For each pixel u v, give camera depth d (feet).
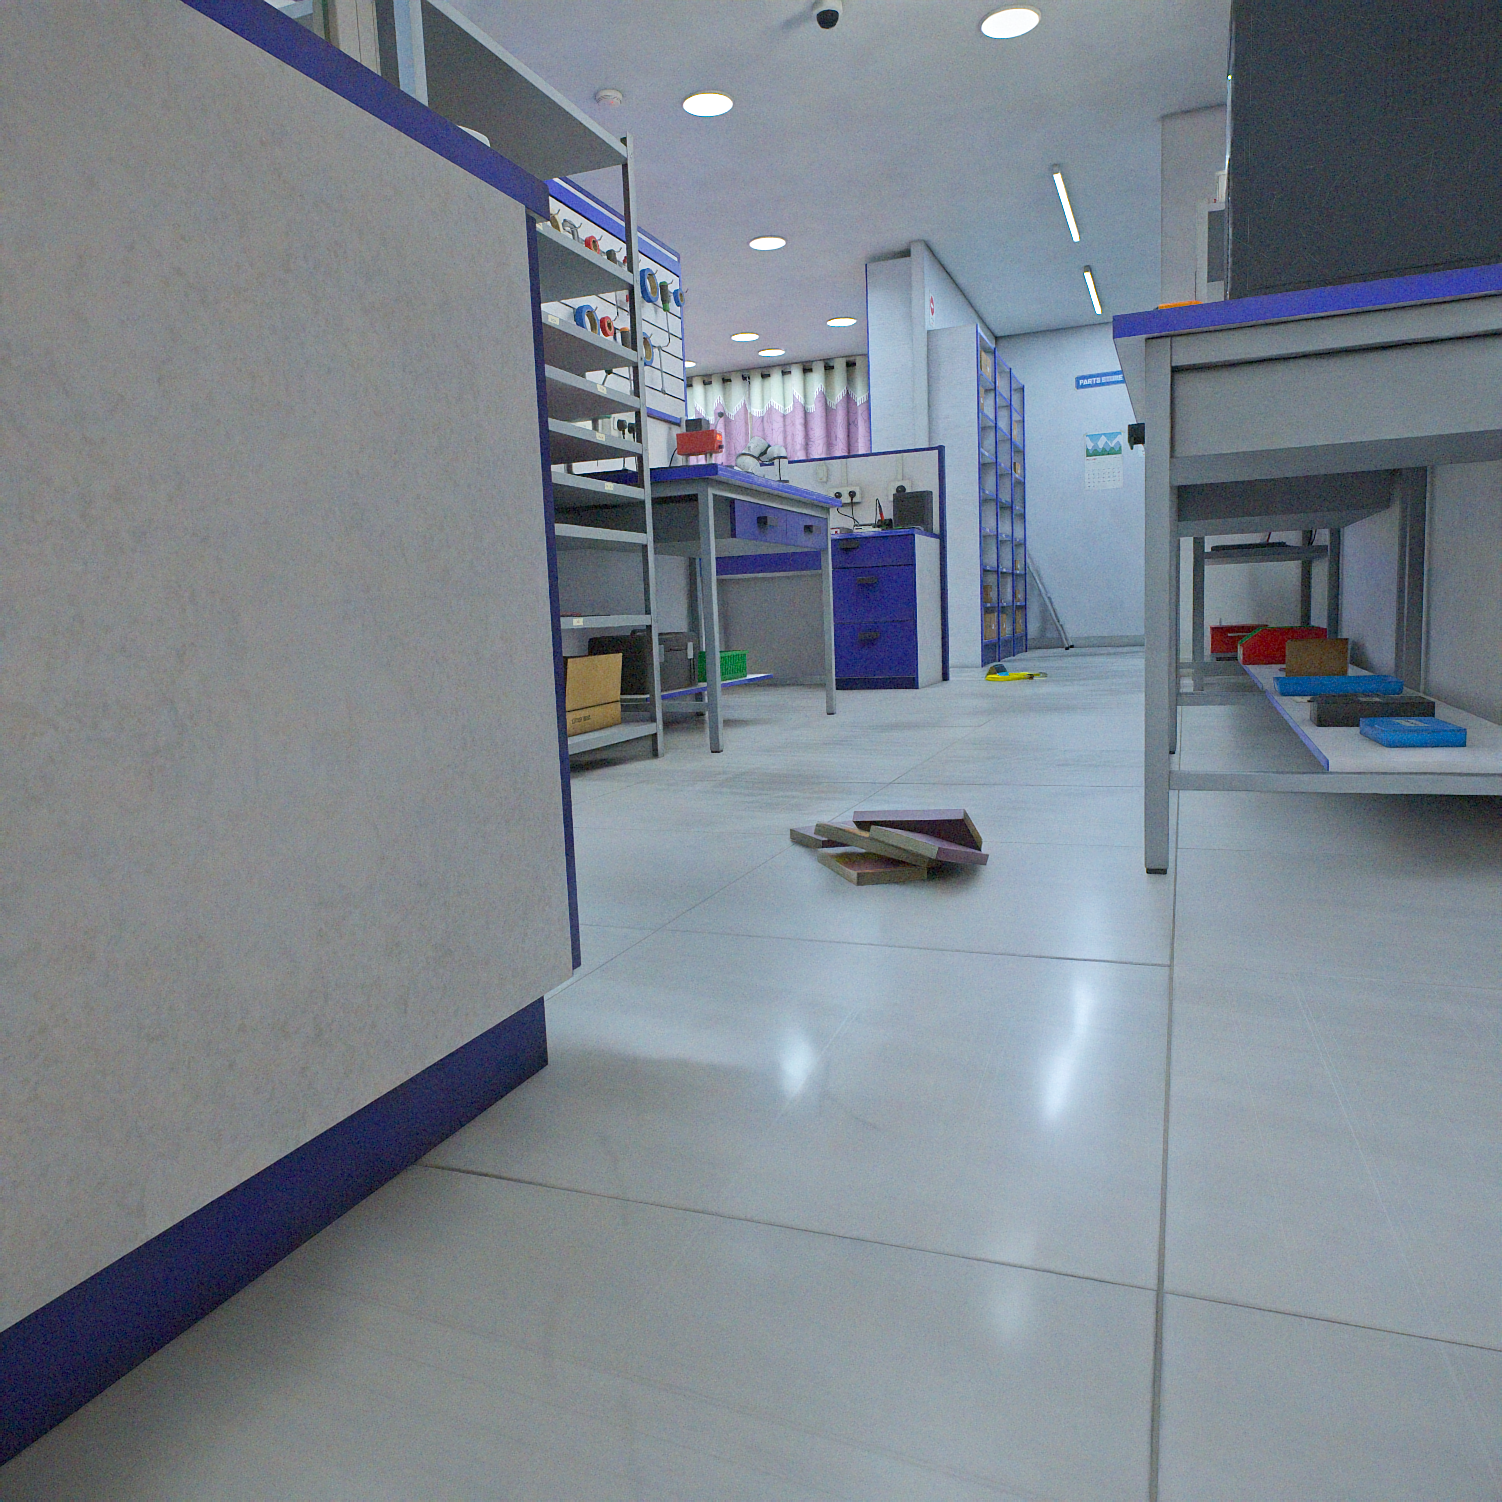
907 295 23.023
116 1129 1.904
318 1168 2.393
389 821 2.550
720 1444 1.737
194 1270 2.096
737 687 20.103
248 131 2.162
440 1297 2.149
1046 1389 1.828
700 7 13.552
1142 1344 1.929
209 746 2.080
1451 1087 2.868
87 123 1.848
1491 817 6.161
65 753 1.814
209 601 2.078
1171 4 13.963
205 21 2.068
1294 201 4.680
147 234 1.954
